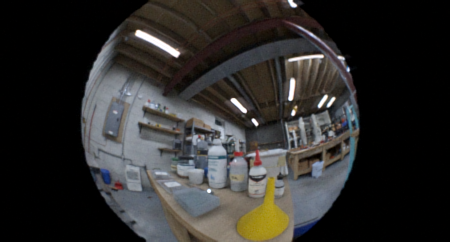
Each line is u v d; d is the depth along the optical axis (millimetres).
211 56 1564
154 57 1235
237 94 2603
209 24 824
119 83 864
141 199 545
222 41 890
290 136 4444
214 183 254
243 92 2474
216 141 324
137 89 1358
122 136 952
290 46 697
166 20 502
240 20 718
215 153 291
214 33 1026
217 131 3399
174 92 2357
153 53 1130
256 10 419
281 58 1291
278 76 1705
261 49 955
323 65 678
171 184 211
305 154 1299
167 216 191
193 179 280
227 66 1377
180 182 272
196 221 74
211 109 3416
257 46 937
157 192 159
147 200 615
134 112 1289
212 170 273
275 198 123
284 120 4982
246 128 6452
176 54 1184
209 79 1691
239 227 56
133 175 782
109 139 625
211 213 106
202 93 2500
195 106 3005
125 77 995
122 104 999
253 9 414
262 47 914
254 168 193
